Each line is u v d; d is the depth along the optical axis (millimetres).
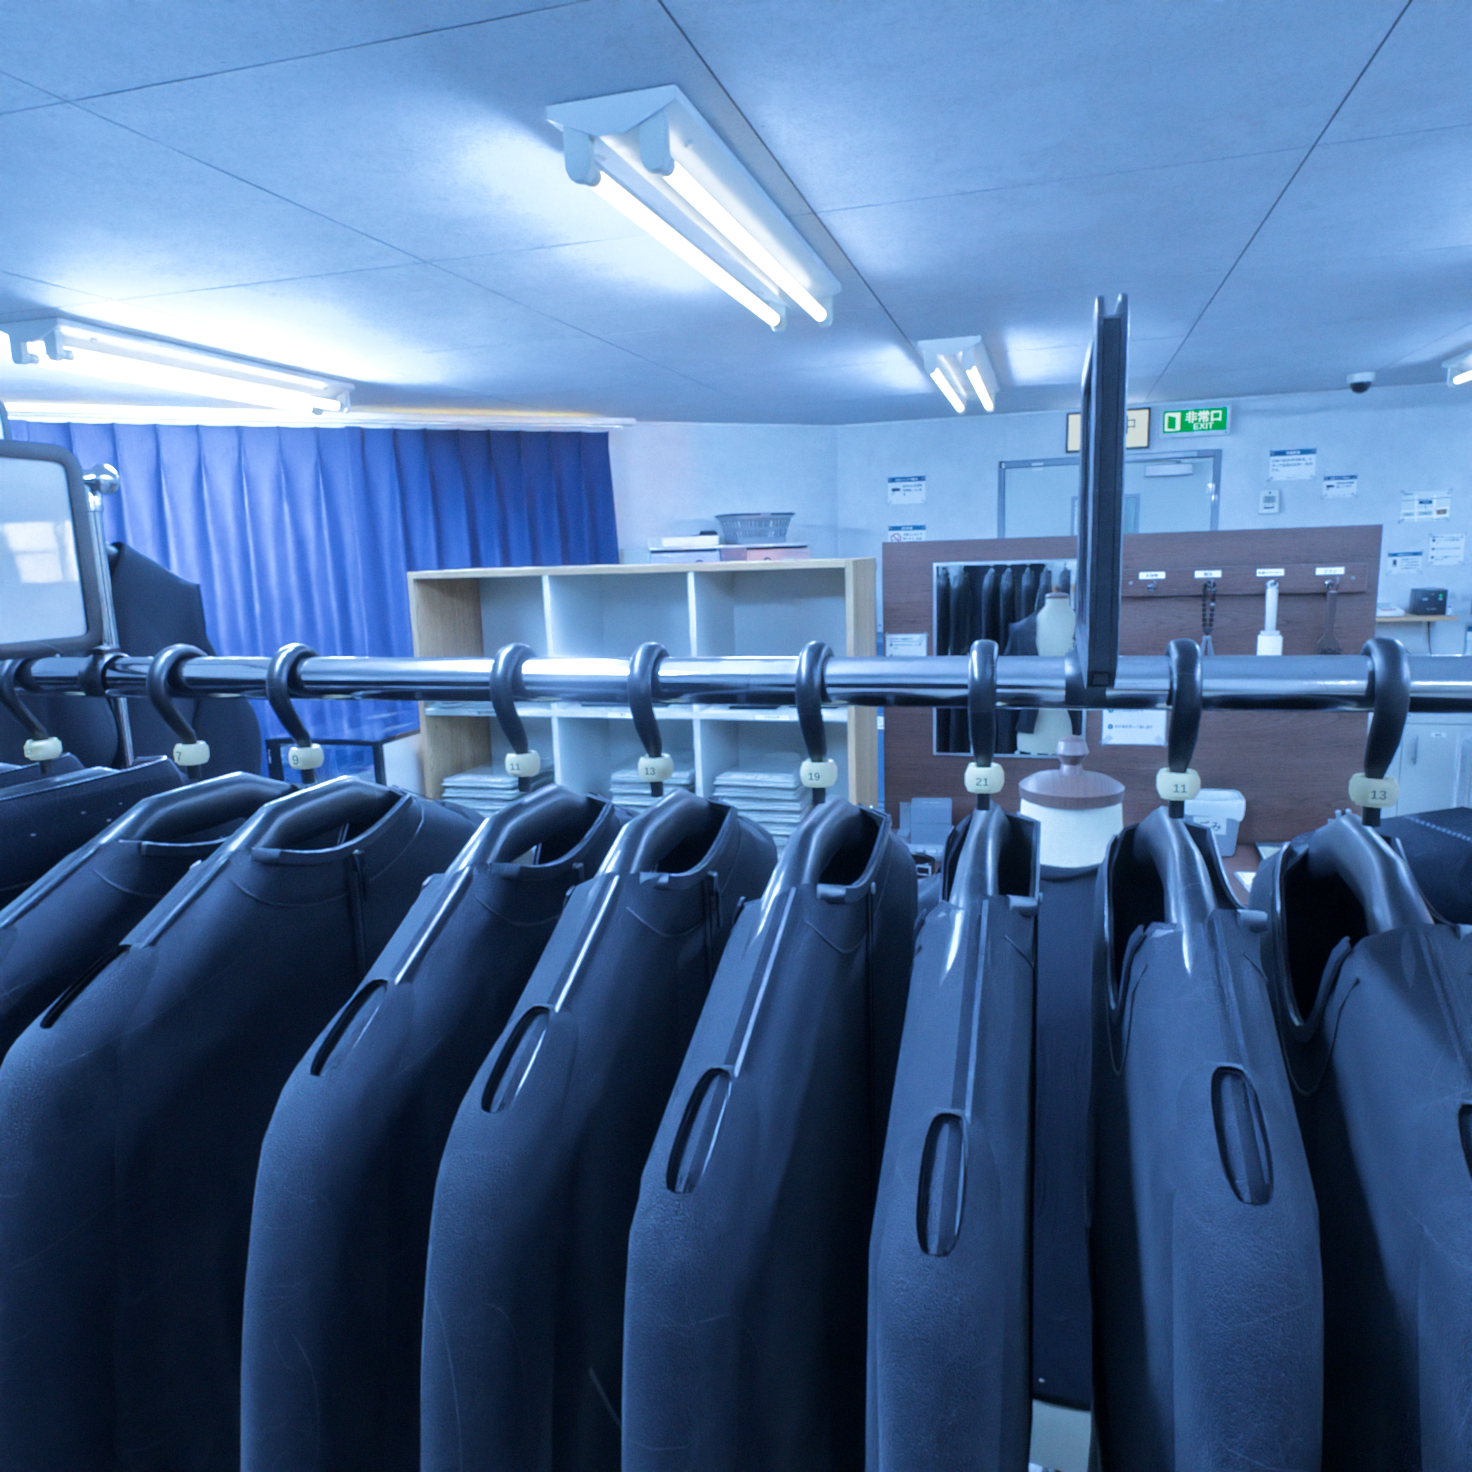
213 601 4842
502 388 4390
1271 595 2620
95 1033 478
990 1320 324
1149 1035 405
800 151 1873
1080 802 1022
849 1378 539
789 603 3065
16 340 2986
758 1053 413
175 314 2938
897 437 6046
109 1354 489
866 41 1475
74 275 2525
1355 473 5417
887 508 6131
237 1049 557
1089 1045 1003
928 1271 326
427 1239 460
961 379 4183
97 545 1388
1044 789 1042
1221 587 2695
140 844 607
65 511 649
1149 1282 372
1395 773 5178
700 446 5807
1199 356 4194
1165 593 2736
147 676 644
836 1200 494
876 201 2159
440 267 2541
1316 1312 312
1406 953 403
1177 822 512
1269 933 587
